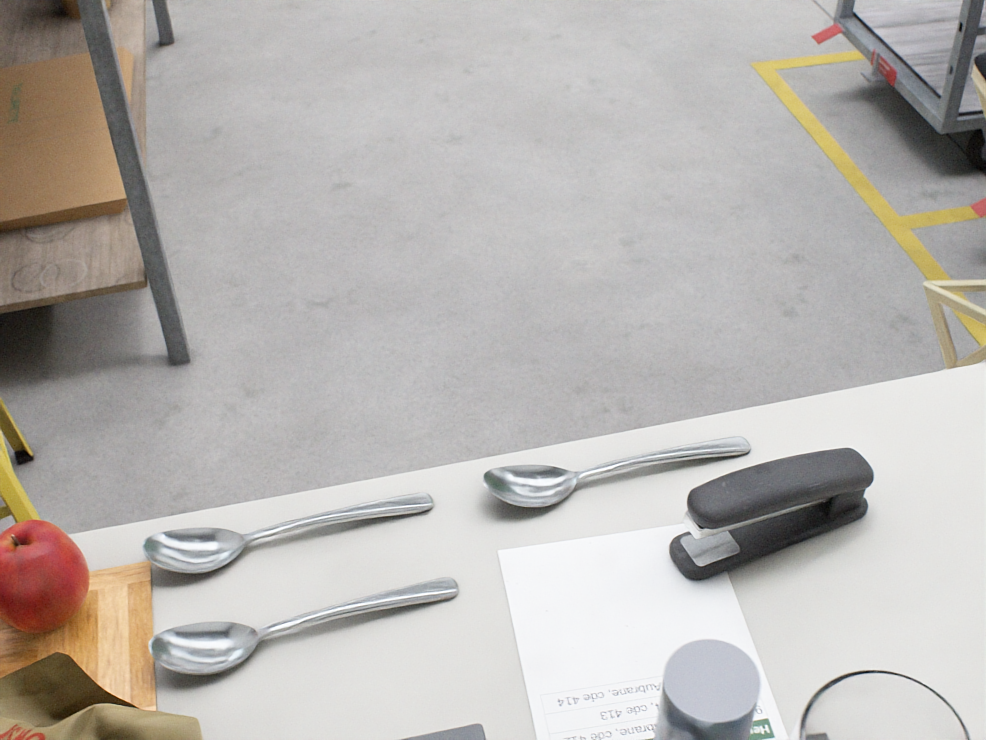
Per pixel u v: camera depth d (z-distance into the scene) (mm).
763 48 3245
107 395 2296
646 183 2765
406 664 742
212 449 2179
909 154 2832
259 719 716
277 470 2135
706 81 3114
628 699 717
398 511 826
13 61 2892
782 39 3284
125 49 2850
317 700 725
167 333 2294
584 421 2199
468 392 2267
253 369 2336
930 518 812
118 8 3085
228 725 713
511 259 2566
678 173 2792
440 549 809
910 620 750
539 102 3055
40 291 2187
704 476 849
